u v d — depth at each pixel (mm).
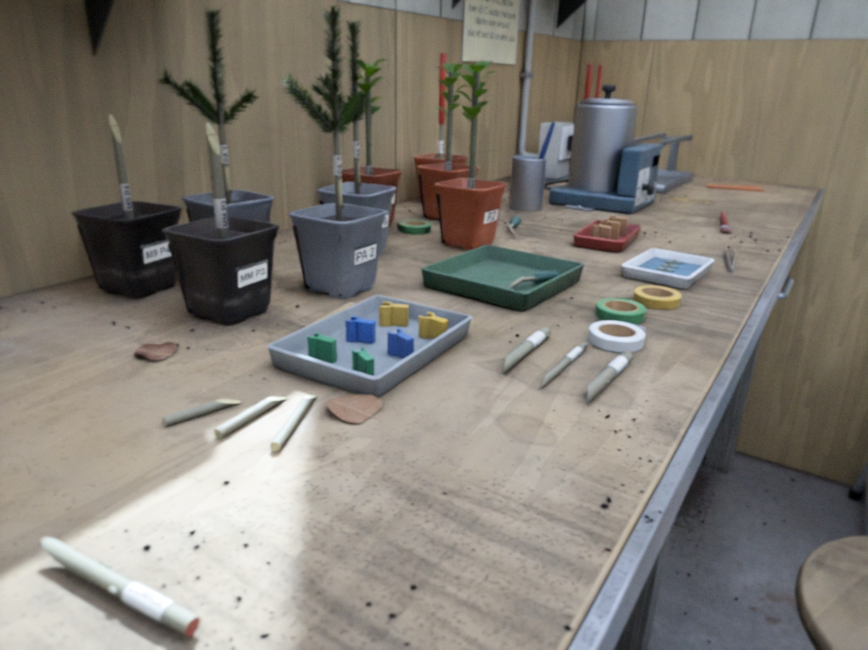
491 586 324
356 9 1085
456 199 929
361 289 749
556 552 348
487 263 874
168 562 333
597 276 843
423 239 1009
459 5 1338
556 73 1816
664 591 1459
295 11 976
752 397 1949
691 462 447
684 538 1631
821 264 1740
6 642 285
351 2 1075
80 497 382
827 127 1640
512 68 1592
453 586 323
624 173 1230
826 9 1570
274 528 360
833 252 1716
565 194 1299
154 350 579
